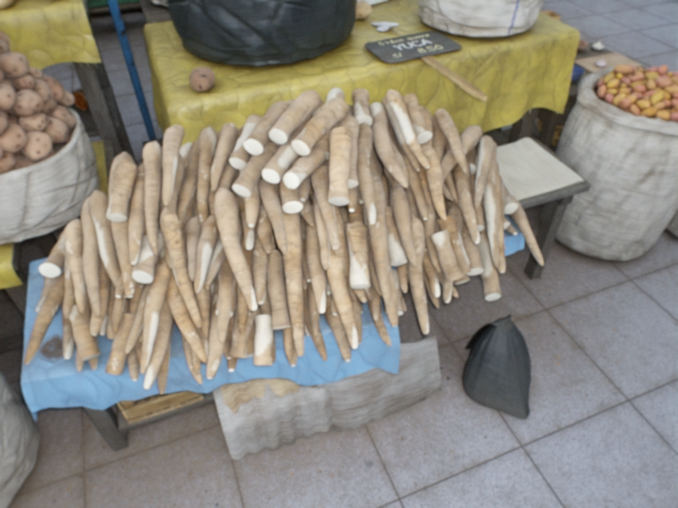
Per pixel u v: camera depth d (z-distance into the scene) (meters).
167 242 1.108
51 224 1.418
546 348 1.734
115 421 1.417
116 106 2.280
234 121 1.433
